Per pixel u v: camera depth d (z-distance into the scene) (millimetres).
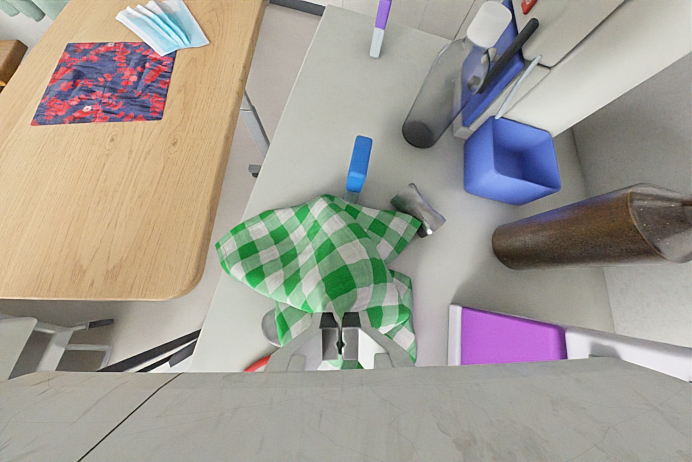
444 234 230
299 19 1621
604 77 171
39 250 205
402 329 186
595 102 192
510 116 227
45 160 232
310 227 175
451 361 183
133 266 215
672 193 118
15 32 874
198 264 228
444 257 221
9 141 231
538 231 181
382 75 290
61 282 200
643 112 239
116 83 274
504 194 233
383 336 72
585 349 93
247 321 177
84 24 298
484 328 155
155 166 249
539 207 262
